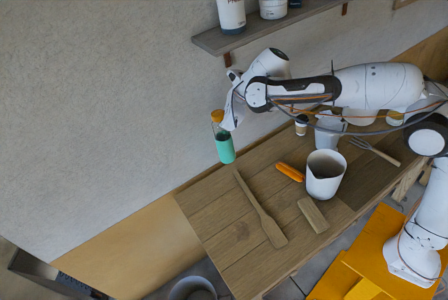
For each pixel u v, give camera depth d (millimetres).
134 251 1326
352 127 1285
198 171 1231
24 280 1885
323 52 1216
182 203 1148
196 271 1766
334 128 1199
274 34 992
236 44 744
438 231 590
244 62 995
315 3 856
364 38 1332
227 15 726
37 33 580
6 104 629
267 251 944
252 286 871
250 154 1276
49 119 720
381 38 1424
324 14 1070
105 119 822
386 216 1021
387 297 1436
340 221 972
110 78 754
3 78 590
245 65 1007
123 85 790
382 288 847
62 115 736
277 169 1187
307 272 1641
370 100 549
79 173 883
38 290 1816
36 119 698
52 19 581
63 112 733
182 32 792
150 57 784
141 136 938
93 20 637
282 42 1039
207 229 1043
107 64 726
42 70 636
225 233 1019
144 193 1119
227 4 701
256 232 1001
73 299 1742
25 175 772
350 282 1539
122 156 943
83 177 902
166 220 1319
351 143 1218
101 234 1118
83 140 821
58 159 808
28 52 592
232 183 1176
